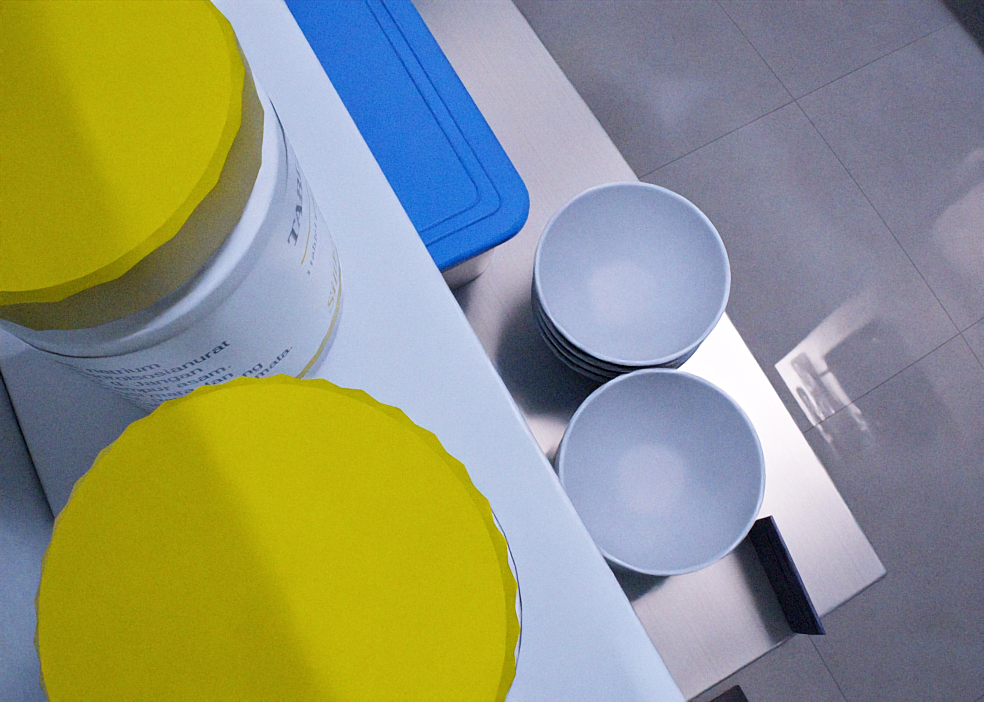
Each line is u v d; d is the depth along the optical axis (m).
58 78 0.169
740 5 1.879
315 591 0.137
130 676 0.133
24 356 0.283
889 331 1.649
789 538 0.712
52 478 0.270
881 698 1.449
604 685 0.248
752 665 1.477
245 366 0.226
